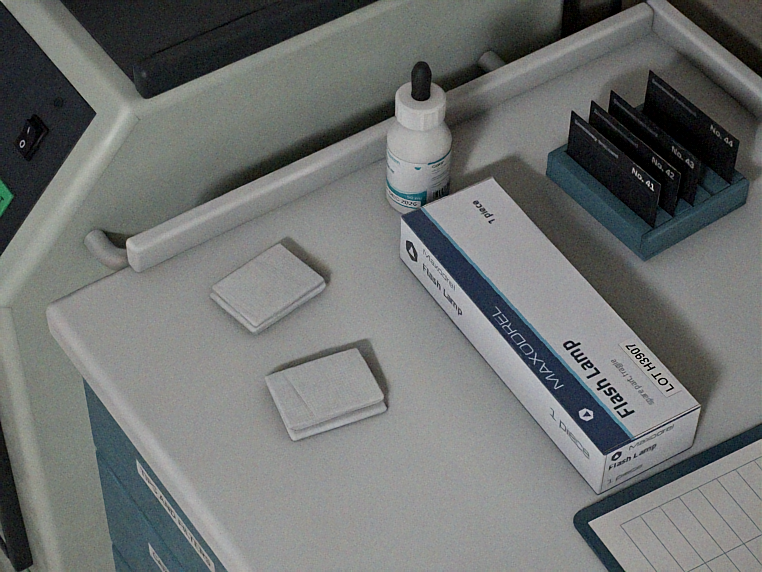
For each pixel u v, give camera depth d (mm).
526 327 1105
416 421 1108
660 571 1033
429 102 1166
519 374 1100
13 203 1284
